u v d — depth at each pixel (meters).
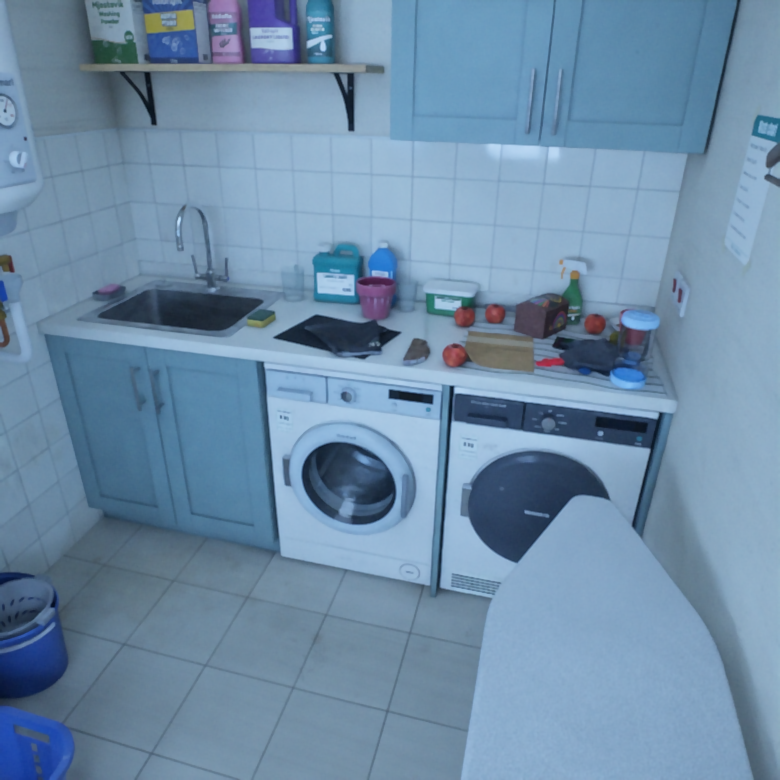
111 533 2.514
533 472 1.879
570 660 0.957
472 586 2.208
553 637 0.997
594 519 1.268
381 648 2.028
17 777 1.577
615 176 2.015
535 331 2.030
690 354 1.601
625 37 1.609
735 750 0.827
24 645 1.720
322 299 2.337
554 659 0.959
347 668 1.956
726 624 1.098
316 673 1.938
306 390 2.012
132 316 2.383
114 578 2.289
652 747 0.831
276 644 2.035
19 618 1.892
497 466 1.915
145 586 2.257
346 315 2.213
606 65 1.648
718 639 1.127
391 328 2.105
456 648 2.031
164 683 1.895
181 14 1.997
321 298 2.334
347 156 2.209
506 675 0.932
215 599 2.206
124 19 2.047
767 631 0.927
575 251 2.153
